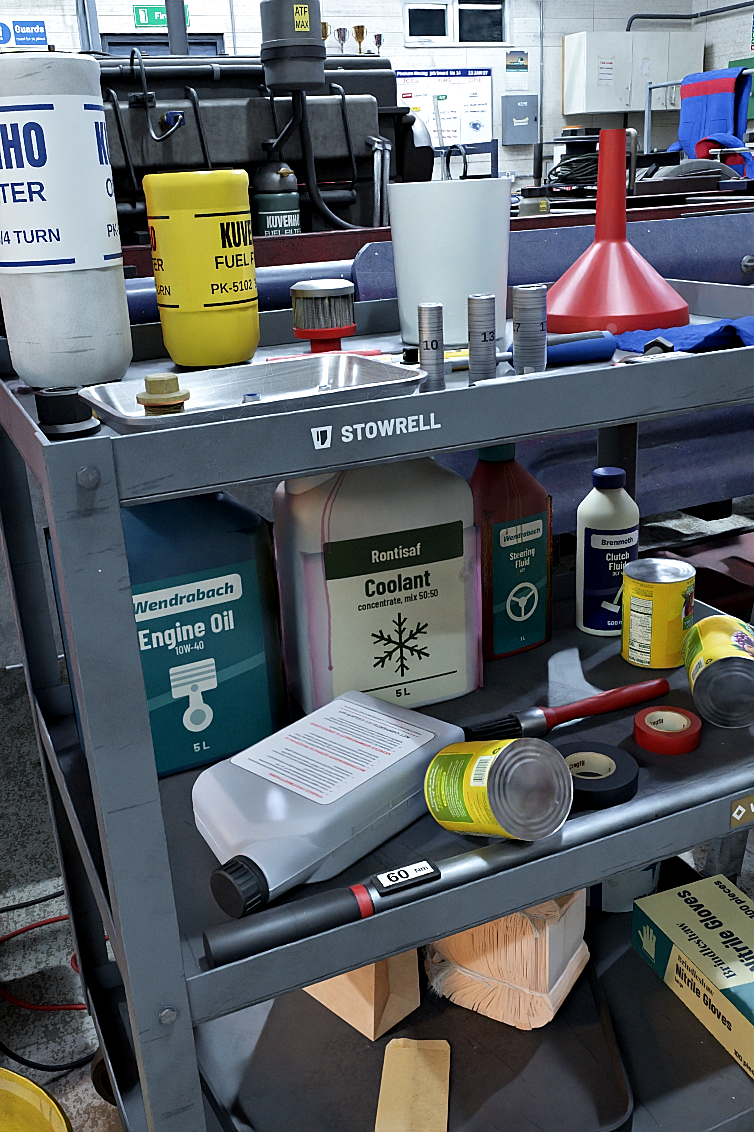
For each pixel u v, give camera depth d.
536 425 0.676
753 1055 1.068
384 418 0.630
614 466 1.330
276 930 0.741
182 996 0.689
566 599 1.355
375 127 2.239
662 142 9.526
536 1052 1.124
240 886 0.765
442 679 1.097
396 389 0.681
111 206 0.880
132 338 1.039
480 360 0.782
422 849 0.870
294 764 0.890
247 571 0.974
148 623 0.942
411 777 0.884
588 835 0.835
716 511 2.030
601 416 0.694
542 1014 1.129
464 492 1.048
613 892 1.314
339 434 0.621
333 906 0.758
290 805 0.830
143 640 0.944
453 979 1.184
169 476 0.587
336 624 1.037
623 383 0.694
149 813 0.639
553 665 1.178
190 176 0.899
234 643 0.987
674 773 0.958
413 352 0.850
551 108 8.986
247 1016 1.194
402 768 0.877
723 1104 1.049
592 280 1.069
